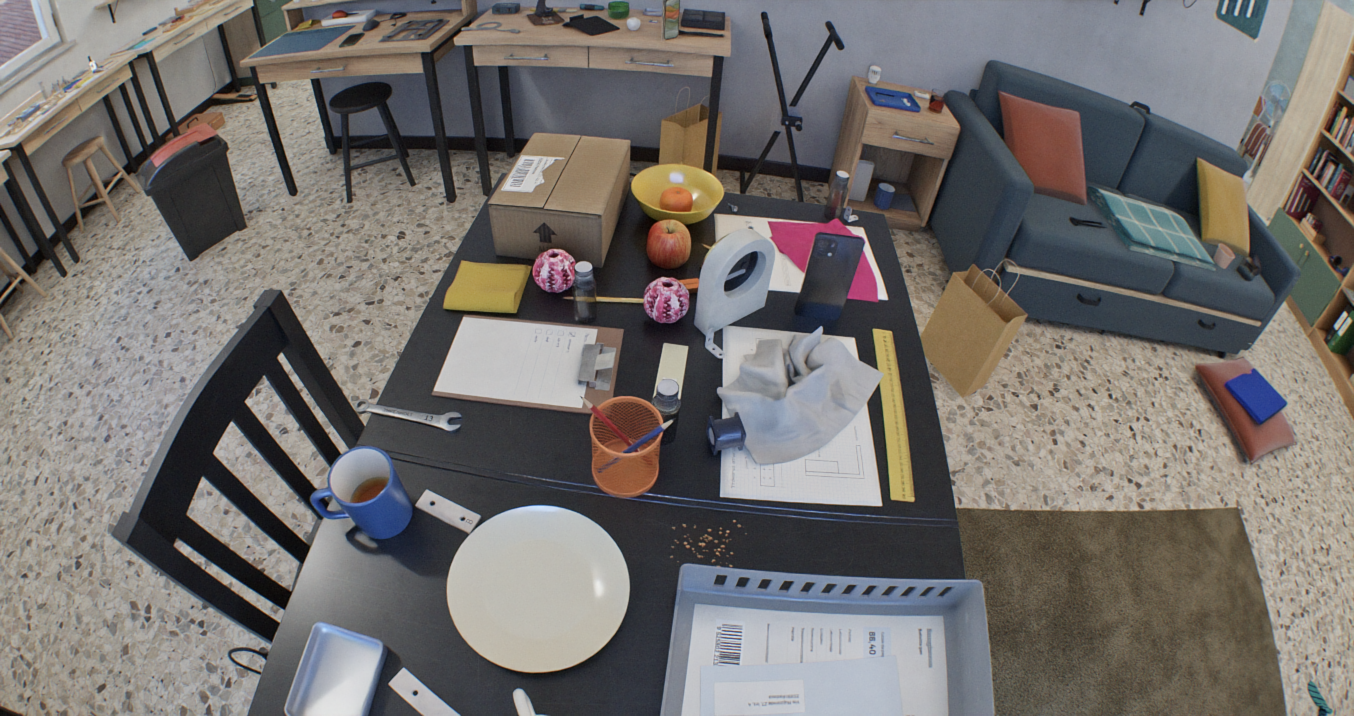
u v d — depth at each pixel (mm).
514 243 1003
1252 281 1634
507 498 707
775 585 593
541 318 923
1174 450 1573
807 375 783
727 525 684
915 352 880
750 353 876
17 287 2095
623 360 865
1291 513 1284
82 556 1271
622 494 703
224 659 1153
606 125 2659
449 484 717
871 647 564
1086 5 1751
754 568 644
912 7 2003
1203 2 1495
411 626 586
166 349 1890
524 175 1012
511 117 2645
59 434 1573
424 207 2492
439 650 569
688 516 693
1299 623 970
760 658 565
